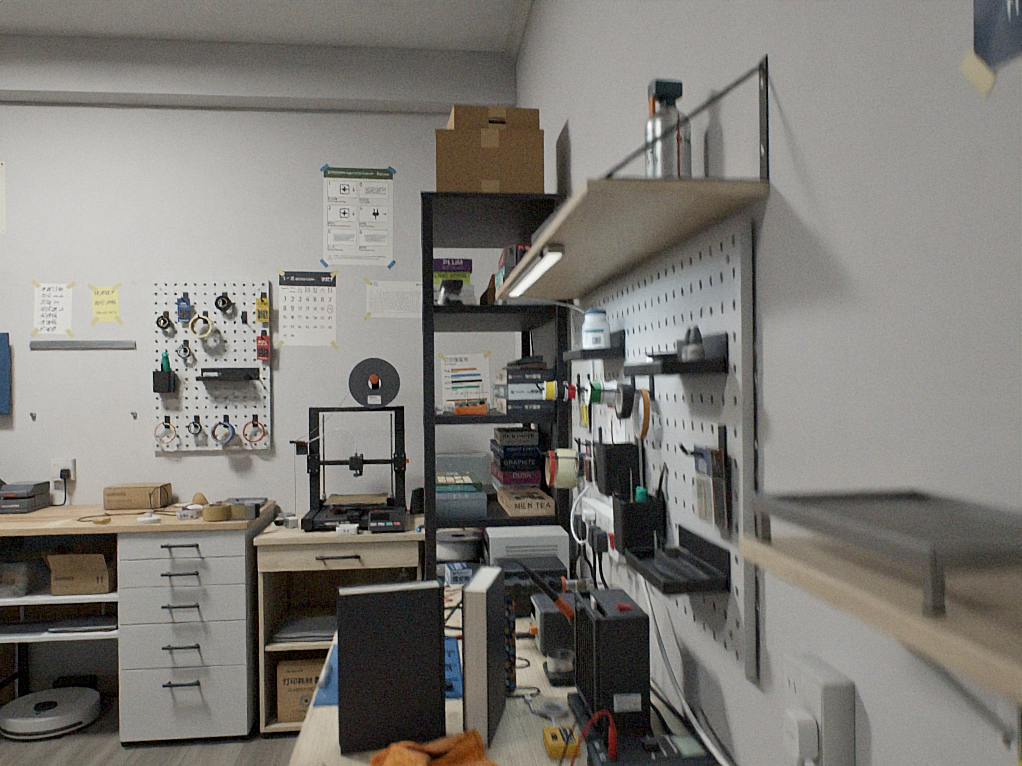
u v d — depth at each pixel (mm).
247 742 2887
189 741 2901
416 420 3497
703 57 1159
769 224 946
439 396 3508
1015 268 555
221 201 3407
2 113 3312
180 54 3253
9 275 3316
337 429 3461
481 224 2495
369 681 1141
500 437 2568
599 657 1157
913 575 503
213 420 3385
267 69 3291
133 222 3369
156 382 3288
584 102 1999
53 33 3181
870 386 736
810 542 610
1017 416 555
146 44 3239
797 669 816
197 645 2831
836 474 799
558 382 2168
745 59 1010
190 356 3374
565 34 2247
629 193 930
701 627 1133
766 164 946
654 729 1206
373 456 3478
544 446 2719
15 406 3319
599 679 1159
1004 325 566
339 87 3322
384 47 3343
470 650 1154
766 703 969
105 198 3356
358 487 3471
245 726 2878
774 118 930
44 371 3331
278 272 3432
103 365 3356
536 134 2185
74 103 3342
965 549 417
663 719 1222
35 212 3326
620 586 1685
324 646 2931
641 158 1490
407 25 3143
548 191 2575
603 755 1048
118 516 3022
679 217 1068
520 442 2573
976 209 593
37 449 3329
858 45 750
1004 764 571
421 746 1050
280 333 3434
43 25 3110
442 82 3368
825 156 814
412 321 3495
